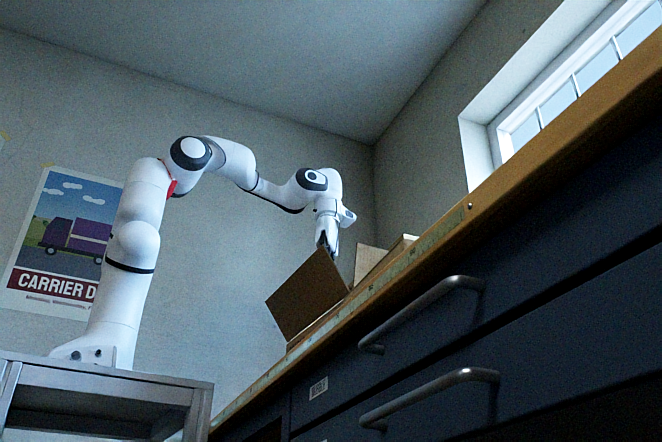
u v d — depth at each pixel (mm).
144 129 2250
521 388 459
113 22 2174
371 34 2220
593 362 400
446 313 583
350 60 2332
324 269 1087
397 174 2448
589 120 418
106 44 2263
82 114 2160
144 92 2341
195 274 2035
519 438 523
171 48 2280
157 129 2277
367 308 697
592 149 445
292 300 1202
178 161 1488
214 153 1604
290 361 903
